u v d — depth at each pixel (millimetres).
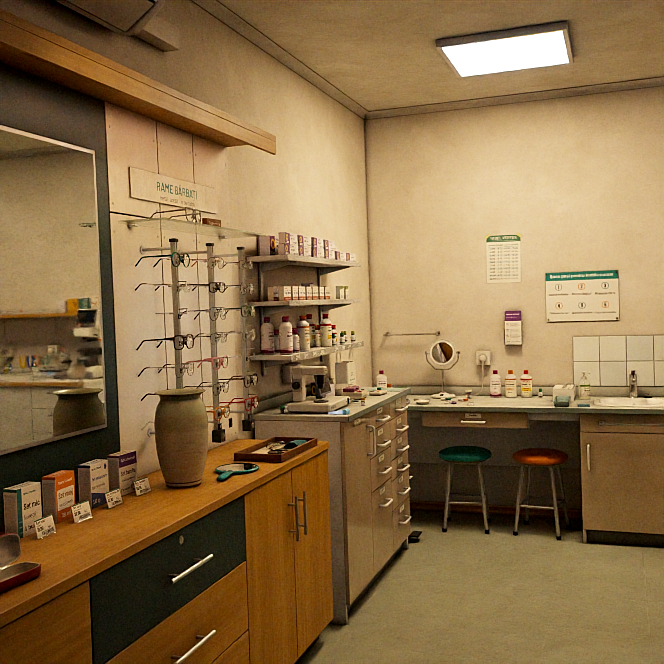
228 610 2472
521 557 4349
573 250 4995
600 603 3678
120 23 2565
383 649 3265
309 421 3536
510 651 3212
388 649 3264
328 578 3317
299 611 3013
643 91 4825
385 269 5393
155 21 2824
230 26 3517
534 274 5078
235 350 3507
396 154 5333
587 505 4527
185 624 2229
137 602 2011
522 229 5089
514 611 3614
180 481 2563
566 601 3713
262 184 3811
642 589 3836
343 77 4515
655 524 4415
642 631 3367
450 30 3789
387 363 5418
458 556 4398
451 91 4904
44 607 1690
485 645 3273
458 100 5133
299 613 3013
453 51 4000
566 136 4978
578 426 4994
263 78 3847
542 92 4983
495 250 5149
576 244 4987
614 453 4467
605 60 4376
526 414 4614
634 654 3157
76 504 2211
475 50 3997
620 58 4350
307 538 3104
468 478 5274
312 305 4407
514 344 5090
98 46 2619
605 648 3216
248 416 3254
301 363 4102
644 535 4481
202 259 2940
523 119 5057
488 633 3388
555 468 5090
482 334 5201
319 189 4548
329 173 4713
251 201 3692
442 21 3663
